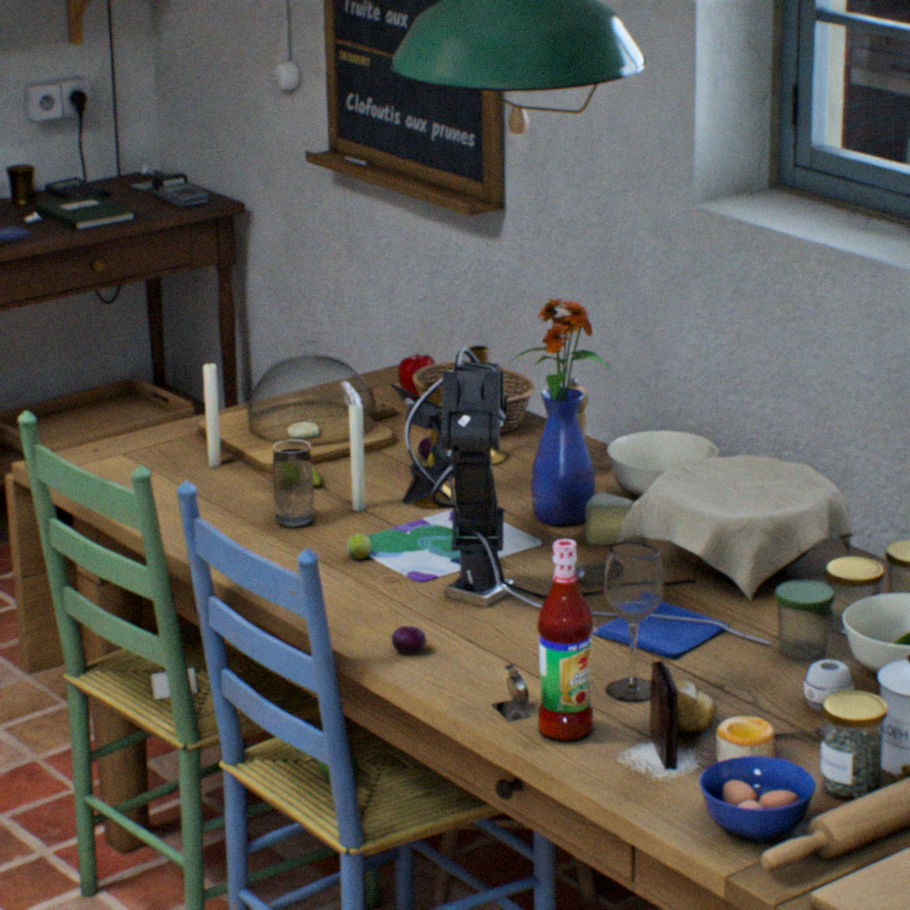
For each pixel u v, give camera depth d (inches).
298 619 158.63
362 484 174.57
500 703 147.17
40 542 188.53
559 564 139.69
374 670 151.63
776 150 200.86
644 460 178.79
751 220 193.20
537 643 154.73
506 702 147.28
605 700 147.36
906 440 184.81
